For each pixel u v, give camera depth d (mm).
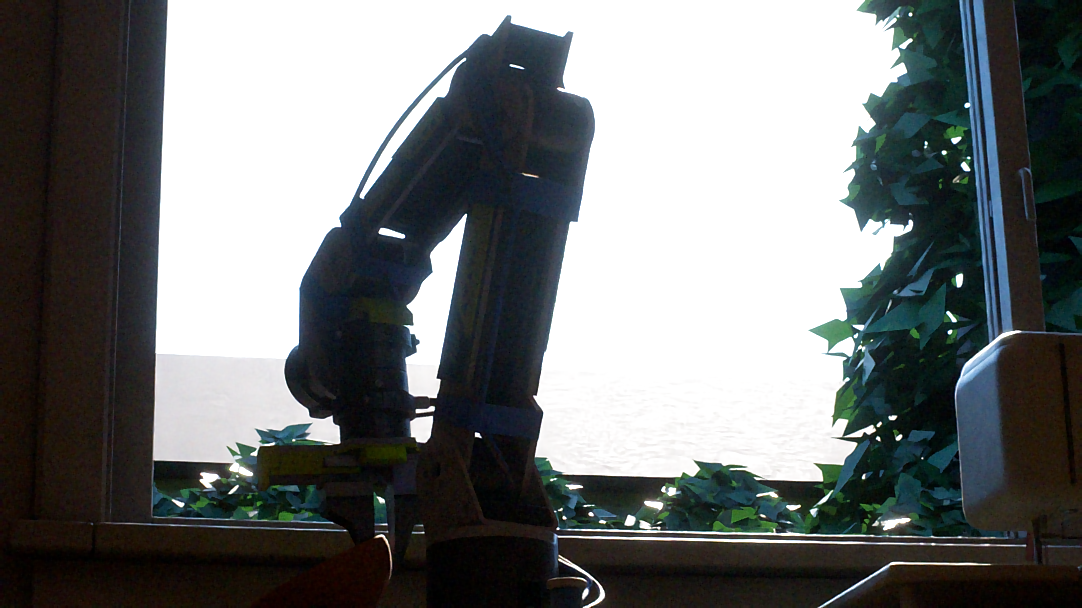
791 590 2129
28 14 2167
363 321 1899
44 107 2142
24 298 2083
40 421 2039
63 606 1994
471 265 1746
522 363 1786
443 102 1827
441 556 1691
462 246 1764
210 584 2026
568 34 1800
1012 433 1792
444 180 1902
